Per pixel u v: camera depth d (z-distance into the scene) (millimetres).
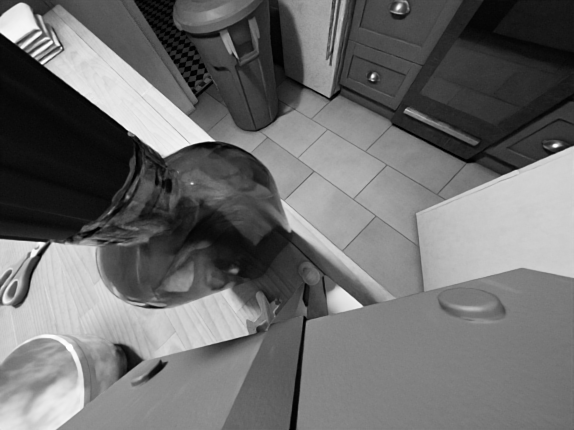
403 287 939
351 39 1018
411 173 1110
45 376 195
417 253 973
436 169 1087
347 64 1139
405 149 1164
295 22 1115
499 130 821
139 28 1111
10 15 496
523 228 519
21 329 258
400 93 1037
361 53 1033
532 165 510
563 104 662
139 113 356
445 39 738
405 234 1013
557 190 454
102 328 233
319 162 1260
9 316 269
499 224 584
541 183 486
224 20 765
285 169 1298
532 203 503
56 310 256
